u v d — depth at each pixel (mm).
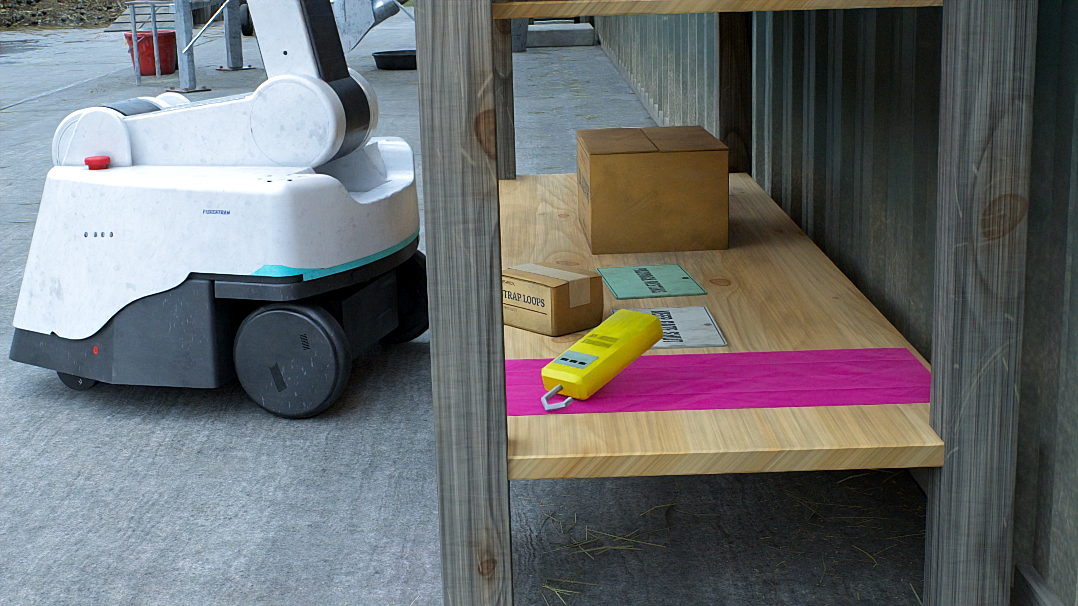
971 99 1395
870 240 2229
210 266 2295
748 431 1537
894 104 2135
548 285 1909
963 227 1424
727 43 3131
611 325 1714
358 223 2360
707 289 2155
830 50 2574
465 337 1442
